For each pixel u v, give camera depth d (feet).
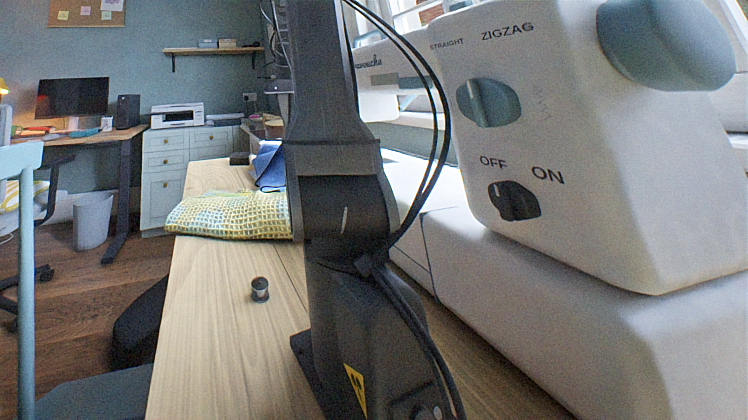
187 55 8.195
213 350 0.686
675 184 0.508
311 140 0.669
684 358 0.423
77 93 6.588
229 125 6.269
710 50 0.486
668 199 0.496
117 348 2.902
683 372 0.417
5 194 3.473
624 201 0.484
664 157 0.520
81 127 7.187
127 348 2.846
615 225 0.481
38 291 4.147
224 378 0.617
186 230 1.269
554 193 0.555
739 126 1.156
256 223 1.201
